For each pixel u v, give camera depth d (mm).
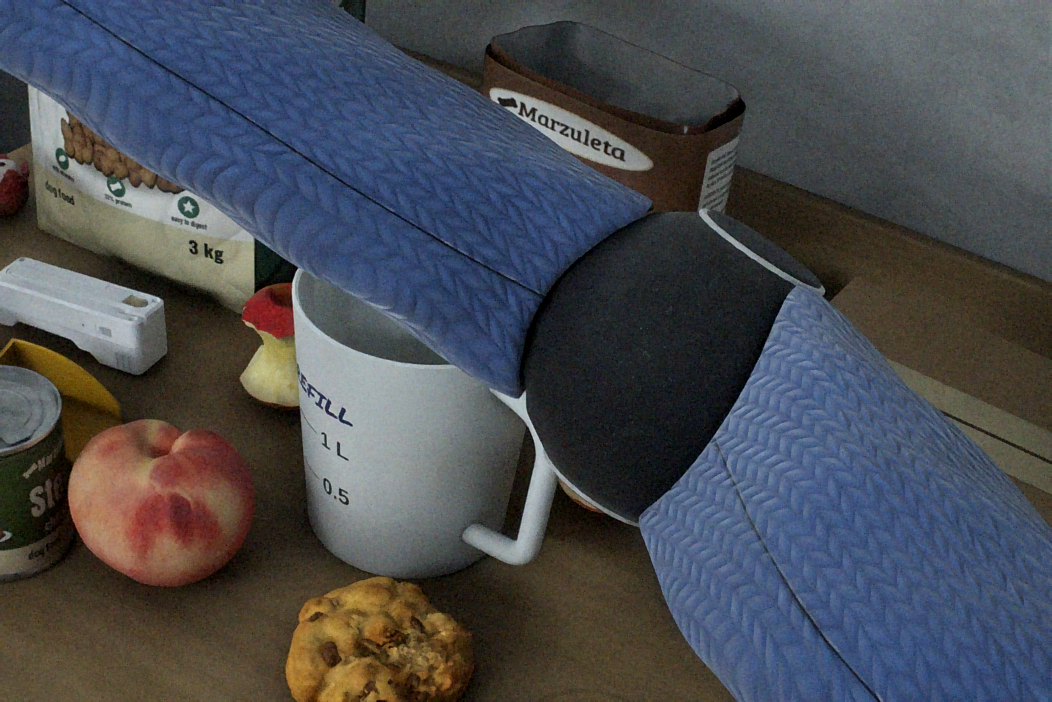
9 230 1038
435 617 724
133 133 541
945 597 370
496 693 734
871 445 421
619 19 1049
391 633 708
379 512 761
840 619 382
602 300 518
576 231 531
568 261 534
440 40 1140
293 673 695
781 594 406
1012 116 929
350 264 535
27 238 1032
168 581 742
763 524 431
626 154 845
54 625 735
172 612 754
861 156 999
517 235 527
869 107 979
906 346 806
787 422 453
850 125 993
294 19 533
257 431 883
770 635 403
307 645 695
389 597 732
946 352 805
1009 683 344
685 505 491
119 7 522
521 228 526
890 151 986
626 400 507
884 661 367
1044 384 790
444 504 760
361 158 519
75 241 1027
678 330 504
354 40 537
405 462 737
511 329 541
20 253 1015
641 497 526
